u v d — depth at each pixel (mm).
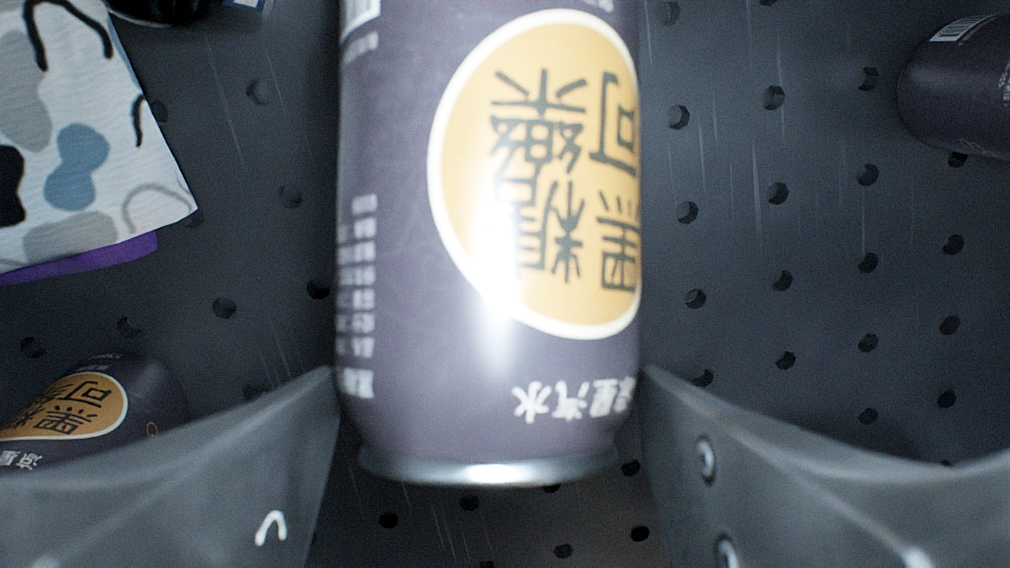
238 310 357
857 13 337
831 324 394
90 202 308
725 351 393
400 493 404
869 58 345
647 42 332
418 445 120
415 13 120
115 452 83
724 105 346
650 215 361
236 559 94
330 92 326
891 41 343
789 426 96
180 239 342
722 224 367
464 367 114
